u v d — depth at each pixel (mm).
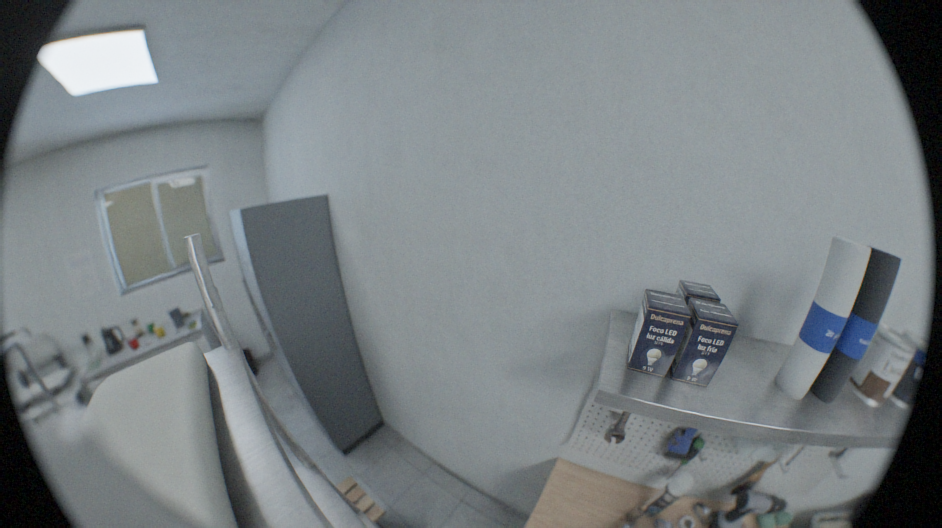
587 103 390
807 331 131
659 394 241
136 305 1022
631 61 308
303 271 1054
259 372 2024
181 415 102
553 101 427
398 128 699
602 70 347
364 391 1469
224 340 250
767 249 245
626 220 416
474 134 559
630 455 492
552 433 677
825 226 148
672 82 279
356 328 1325
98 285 679
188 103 937
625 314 445
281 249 944
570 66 379
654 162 352
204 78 786
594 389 525
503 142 523
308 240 1054
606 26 304
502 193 564
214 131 1451
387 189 807
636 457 481
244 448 131
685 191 330
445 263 739
